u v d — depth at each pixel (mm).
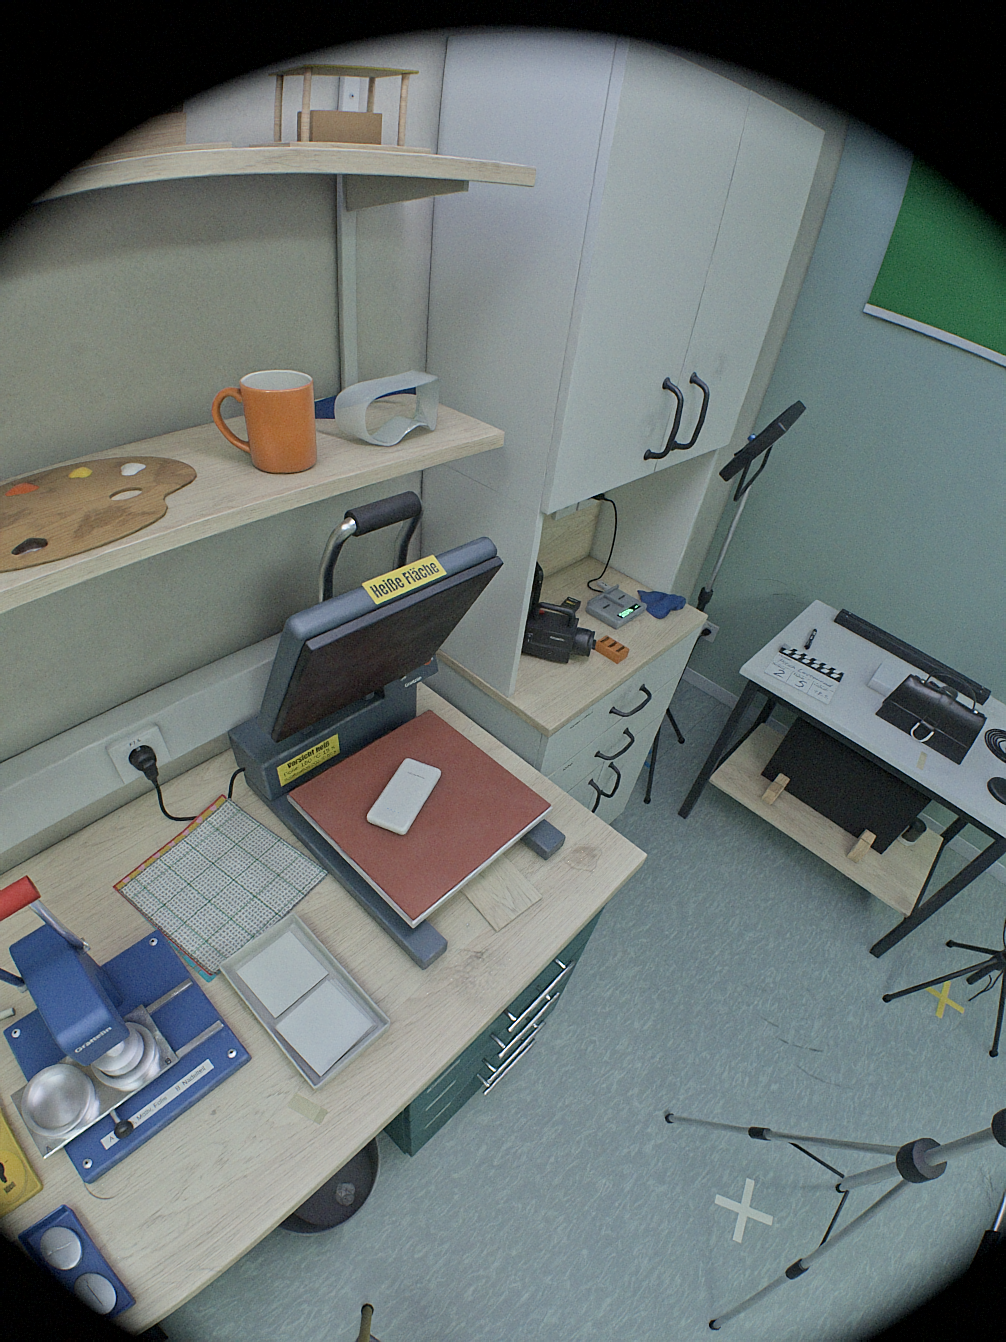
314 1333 1164
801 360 1918
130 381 687
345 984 880
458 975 912
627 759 1834
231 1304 1178
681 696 2825
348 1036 819
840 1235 995
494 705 1332
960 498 1794
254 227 678
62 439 667
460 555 788
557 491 962
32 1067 719
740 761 2281
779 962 1946
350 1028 827
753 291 1038
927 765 1594
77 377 640
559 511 1486
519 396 901
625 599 1559
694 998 1836
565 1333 1220
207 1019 802
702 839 2264
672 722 2436
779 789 2122
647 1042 1729
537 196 719
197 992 825
